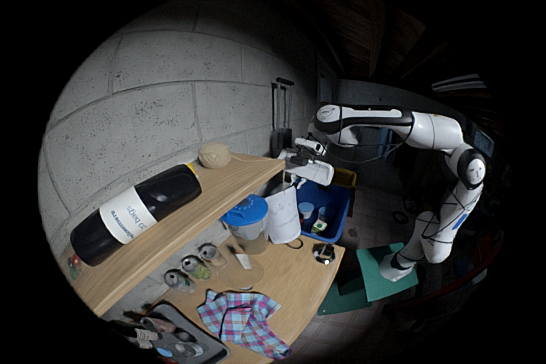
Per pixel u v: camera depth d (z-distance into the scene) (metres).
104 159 0.143
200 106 0.305
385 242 1.262
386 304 0.586
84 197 0.105
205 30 0.155
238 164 0.311
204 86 0.283
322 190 1.043
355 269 1.034
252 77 0.407
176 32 0.103
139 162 0.221
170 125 0.259
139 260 0.093
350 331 0.439
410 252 0.344
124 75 0.097
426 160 1.497
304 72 0.719
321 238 0.593
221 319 0.230
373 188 2.269
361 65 1.319
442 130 0.161
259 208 0.401
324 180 0.433
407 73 0.706
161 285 0.283
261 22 0.254
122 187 0.194
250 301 0.317
